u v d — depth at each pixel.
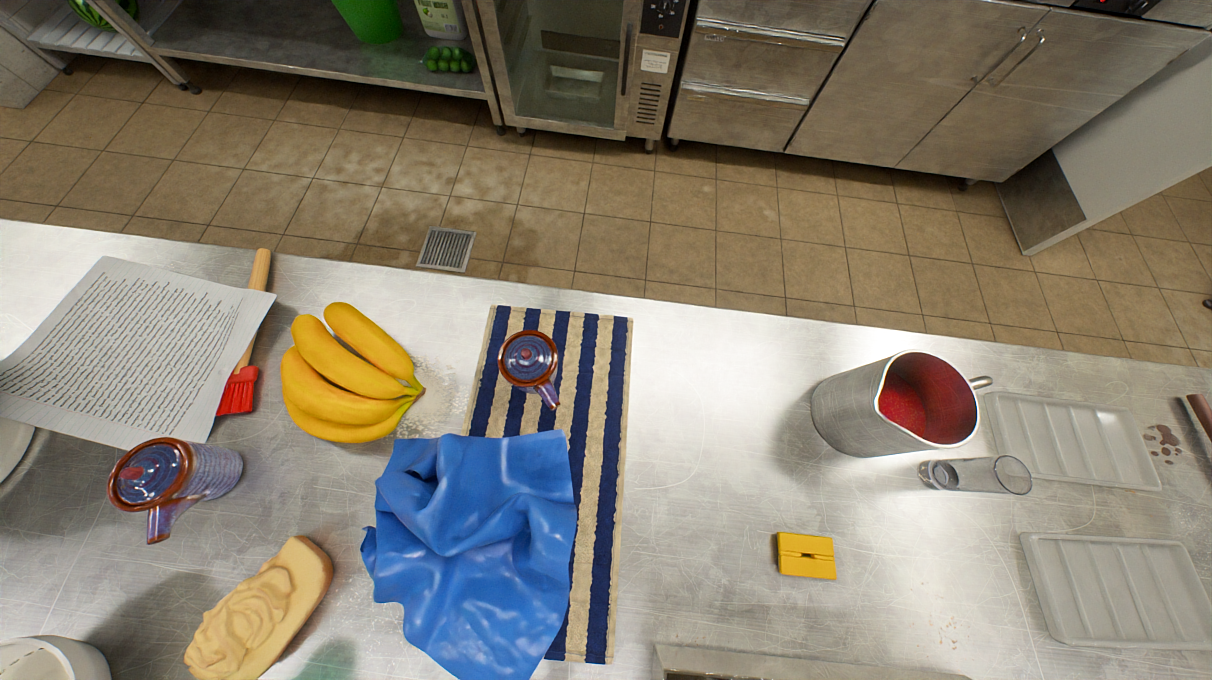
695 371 0.525
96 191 1.574
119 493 0.361
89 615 0.382
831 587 0.438
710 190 1.809
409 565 0.380
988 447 0.514
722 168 1.867
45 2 1.729
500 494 0.432
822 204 1.826
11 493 0.416
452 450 0.393
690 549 0.442
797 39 1.284
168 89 1.807
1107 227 1.901
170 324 0.498
